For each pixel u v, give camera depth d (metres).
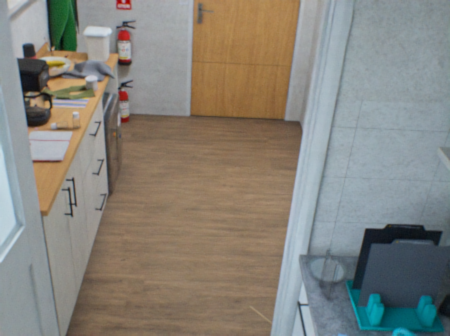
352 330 1.657
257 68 4.740
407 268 1.655
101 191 3.375
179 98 4.884
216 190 3.895
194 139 4.574
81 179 2.772
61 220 2.390
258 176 4.101
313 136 1.756
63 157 2.440
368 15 1.548
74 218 2.647
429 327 1.675
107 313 2.803
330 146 1.782
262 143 4.581
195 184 3.950
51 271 2.256
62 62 3.276
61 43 3.811
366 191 1.882
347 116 1.722
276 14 4.484
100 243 3.297
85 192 2.886
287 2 4.432
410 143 1.780
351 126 1.742
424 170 1.838
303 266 1.906
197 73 4.757
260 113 4.978
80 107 2.915
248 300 2.944
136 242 3.325
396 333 1.589
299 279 2.086
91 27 3.543
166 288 2.989
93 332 2.687
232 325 2.780
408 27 1.568
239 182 4.009
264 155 4.397
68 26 3.721
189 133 4.668
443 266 1.653
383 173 1.843
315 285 1.824
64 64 3.279
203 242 3.363
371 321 1.673
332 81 1.642
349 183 1.863
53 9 3.643
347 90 1.674
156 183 3.932
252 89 4.847
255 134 4.724
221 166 4.201
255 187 3.961
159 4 4.426
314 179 1.835
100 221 3.492
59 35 3.711
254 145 4.541
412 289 1.696
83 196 2.839
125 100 4.663
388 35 1.580
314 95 1.729
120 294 2.928
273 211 3.703
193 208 3.680
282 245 3.382
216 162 4.252
